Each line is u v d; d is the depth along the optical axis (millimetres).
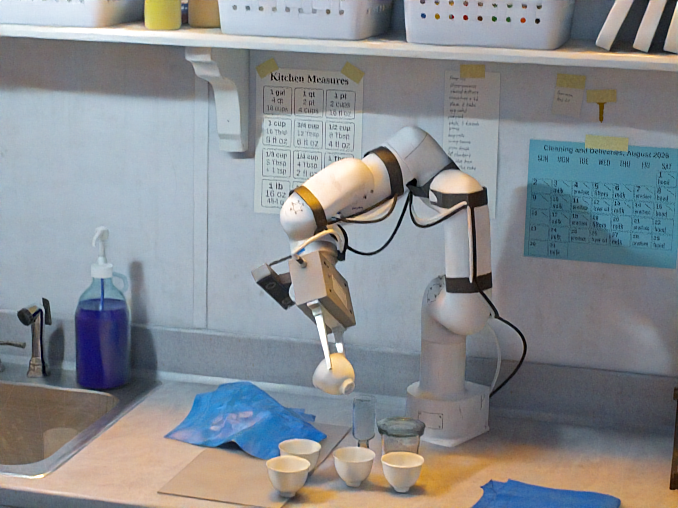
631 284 2771
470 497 2460
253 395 2767
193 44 2622
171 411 2832
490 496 2463
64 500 2436
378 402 2911
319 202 2528
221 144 2884
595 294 2792
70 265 3056
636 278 2767
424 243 2856
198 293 2992
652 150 2710
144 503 2404
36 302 2981
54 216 3043
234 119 2850
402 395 2907
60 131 3001
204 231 2962
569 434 2764
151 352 3025
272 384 2971
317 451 2496
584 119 2732
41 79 2989
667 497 2482
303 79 2849
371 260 2890
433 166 2615
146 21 2657
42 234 3058
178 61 2908
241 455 2609
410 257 2869
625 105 2708
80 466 2550
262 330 2978
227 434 2681
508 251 2818
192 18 2713
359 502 2428
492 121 2774
